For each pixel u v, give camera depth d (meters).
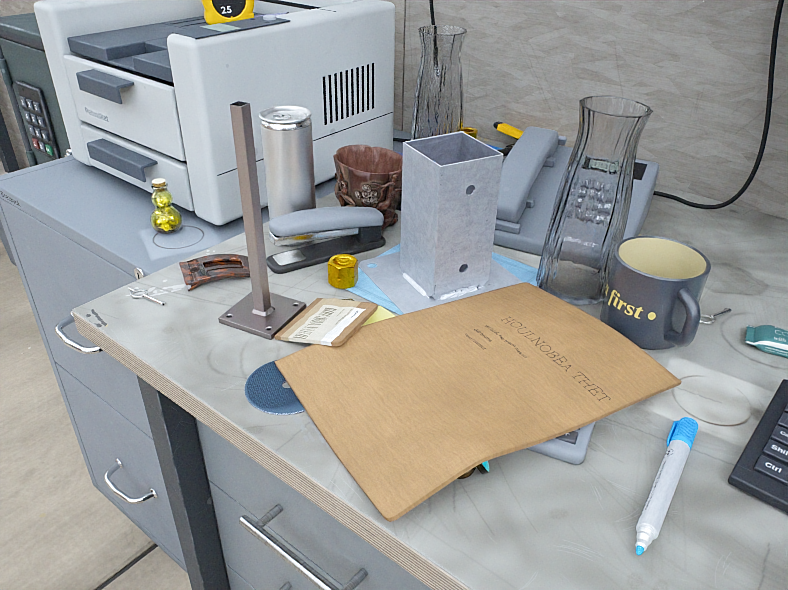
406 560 0.455
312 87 0.918
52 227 0.932
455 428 0.507
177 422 0.771
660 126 0.945
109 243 0.856
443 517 0.466
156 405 0.746
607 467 0.508
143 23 1.028
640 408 0.565
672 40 0.887
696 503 0.480
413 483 0.467
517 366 0.574
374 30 0.976
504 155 1.047
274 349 0.625
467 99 1.132
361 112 1.019
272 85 0.861
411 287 0.718
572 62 0.987
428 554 0.440
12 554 1.268
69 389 1.220
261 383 0.581
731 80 0.863
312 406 0.551
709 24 0.851
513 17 1.016
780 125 0.849
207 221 0.915
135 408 1.033
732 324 0.675
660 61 0.908
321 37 0.898
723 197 0.932
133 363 0.626
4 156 2.415
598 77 0.972
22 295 2.030
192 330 0.648
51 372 1.725
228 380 0.586
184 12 1.075
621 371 0.571
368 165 0.859
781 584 0.426
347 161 0.851
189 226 0.901
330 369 0.584
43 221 0.945
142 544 1.293
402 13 1.142
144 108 0.867
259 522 0.720
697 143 0.923
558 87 1.018
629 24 0.913
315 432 0.534
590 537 0.454
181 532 0.889
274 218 0.731
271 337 0.636
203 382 0.583
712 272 0.763
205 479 0.849
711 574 0.431
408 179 0.674
